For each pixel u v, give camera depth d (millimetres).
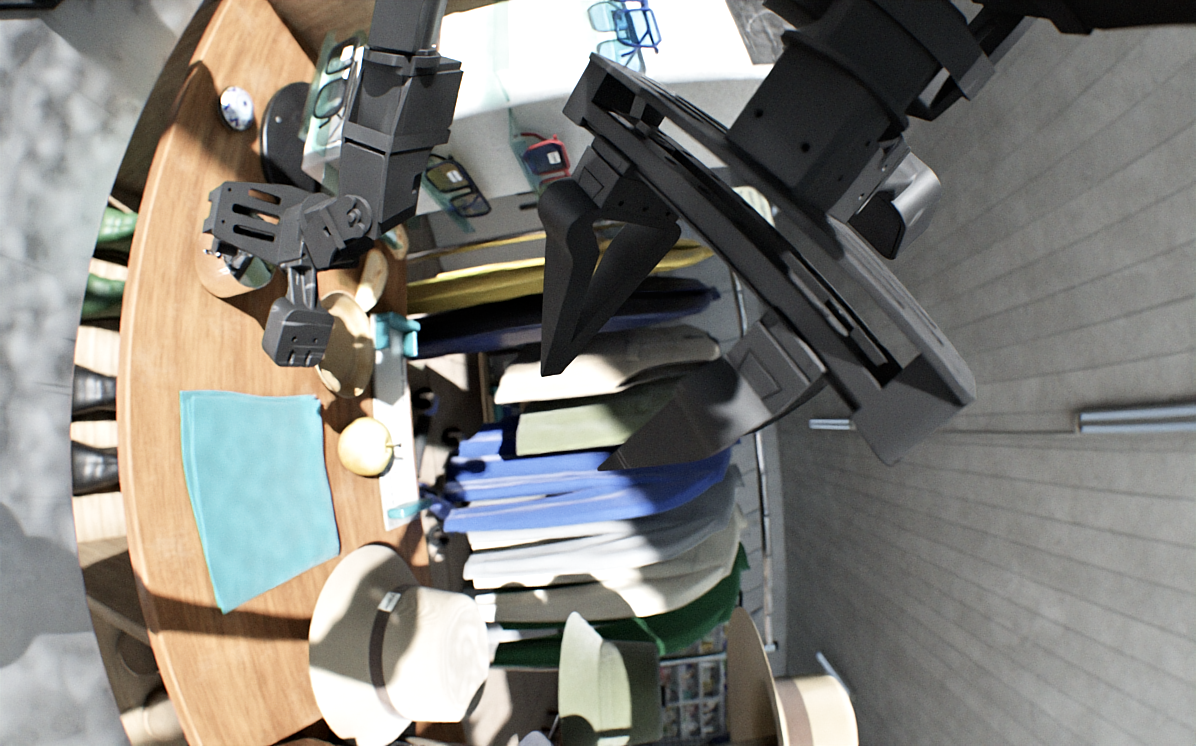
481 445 1206
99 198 202
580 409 1064
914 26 63
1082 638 1028
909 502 3053
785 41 88
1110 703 671
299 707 340
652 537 902
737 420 98
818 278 112
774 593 6594
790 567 6425
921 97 82
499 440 1206
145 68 217
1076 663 1009
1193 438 590
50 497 150
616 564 852
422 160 254
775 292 96
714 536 1001
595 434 960
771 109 93
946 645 2266
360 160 225
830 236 79
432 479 2296
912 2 59
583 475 1011
